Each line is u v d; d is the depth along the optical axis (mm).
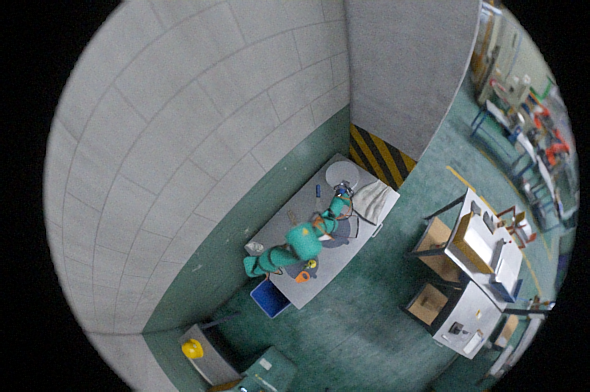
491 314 331
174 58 197
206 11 145
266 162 782
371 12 331
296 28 373
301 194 1132
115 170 207
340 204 814
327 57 578
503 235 601
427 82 467
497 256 531
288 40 401
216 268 985
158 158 340
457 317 487
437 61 343
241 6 195
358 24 432
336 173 1102
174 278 648
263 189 899
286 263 478
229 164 611
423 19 218
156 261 488
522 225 597
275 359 1014
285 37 383
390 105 754
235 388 379
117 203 243
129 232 316
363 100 877
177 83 258
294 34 392
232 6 179
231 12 196
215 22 195
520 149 863
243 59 359
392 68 548
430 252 982
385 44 454
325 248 947
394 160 1099
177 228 542
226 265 1076
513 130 882
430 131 664
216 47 266
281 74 504
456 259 707
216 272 1015
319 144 1046
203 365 573
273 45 385
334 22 427
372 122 980
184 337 729
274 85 521
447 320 510
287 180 1032
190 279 789
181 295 776
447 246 767
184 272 708
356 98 906
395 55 472
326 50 541
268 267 537
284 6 267
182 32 153
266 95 529
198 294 969
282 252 522
